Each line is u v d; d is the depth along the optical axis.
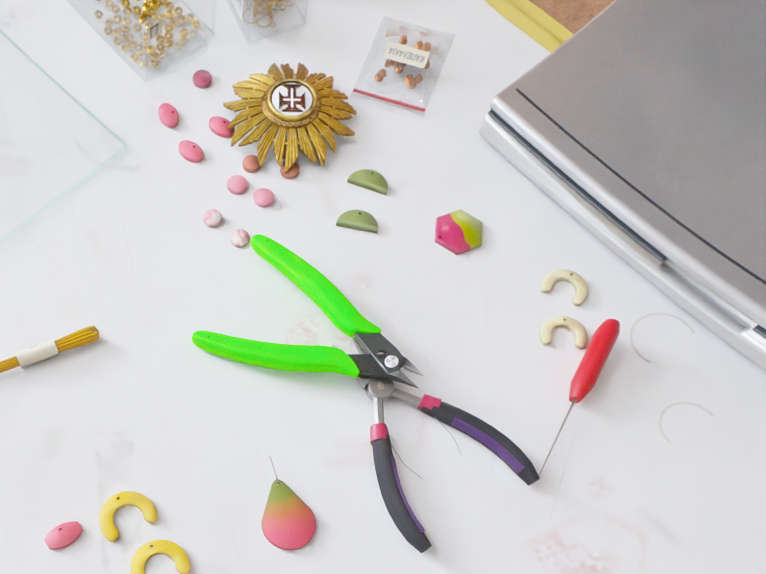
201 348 0.378
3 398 0.372
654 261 0.383
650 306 0.390
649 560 0.347
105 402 0.372
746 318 0.373
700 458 0.364
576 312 0.389
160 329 0.385
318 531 0.351
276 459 0.363
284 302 0.391
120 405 0.371
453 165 0.419
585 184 0.388
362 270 0.397
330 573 0.344
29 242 0.401
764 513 0.355
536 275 0.396
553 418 0.370
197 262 0.398
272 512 0.350
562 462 0.363
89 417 0.369
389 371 0.362
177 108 0.431
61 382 0.375
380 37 0.440
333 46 0.445
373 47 0.445
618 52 0.408
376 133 0.426
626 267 0.398
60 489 0.357
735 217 0.377
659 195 0.382
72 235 0.403
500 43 0.444
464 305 0.391
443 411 0.362
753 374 0.378
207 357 0.380
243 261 0.399
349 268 0.398
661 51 0.407
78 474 0.359
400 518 0.344
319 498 0.356
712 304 0.378
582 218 0.399
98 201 0.410
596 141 0.392
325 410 0.371
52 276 0.395
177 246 0.401
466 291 0.393
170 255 0.400
